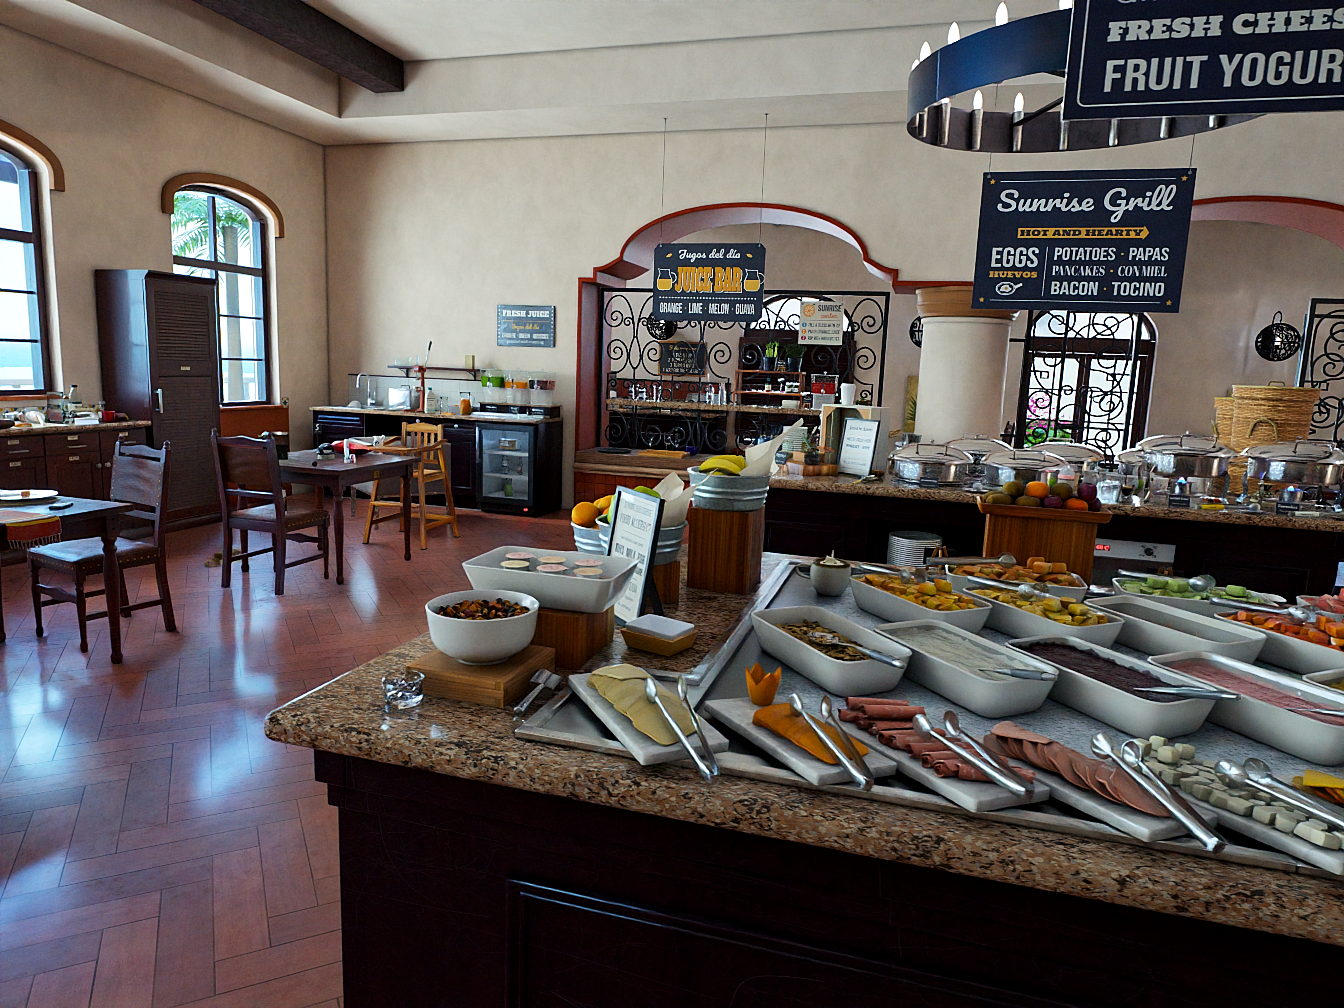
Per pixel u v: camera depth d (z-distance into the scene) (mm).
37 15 5555
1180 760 1206
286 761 3091
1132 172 4323
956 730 1216
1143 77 1645
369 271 8874
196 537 6665
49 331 6329
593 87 7064
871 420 4562
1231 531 3849
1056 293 4502
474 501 8315
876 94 6514
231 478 5217
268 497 5138
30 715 3381
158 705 3526
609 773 1166
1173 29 1620
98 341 6608
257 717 3451
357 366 9077
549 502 8329
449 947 1369
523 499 8049
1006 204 4511
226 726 3357
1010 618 1867
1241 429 4399
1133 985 1068
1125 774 1105
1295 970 988
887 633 1693
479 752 1217
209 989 1975
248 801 2807
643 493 1803
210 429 7102
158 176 6991
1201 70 1616
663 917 1232
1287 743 1327
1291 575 3827
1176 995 1055
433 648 1633
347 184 8804
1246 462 4056
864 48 6427
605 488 8261
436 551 6514
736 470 2104
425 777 1305
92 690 3650
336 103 7720
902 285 7368
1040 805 1118
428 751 1232
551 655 1519
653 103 6964
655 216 7926
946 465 4295
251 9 5851
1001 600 1921
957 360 7377
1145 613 1958
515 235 8351
